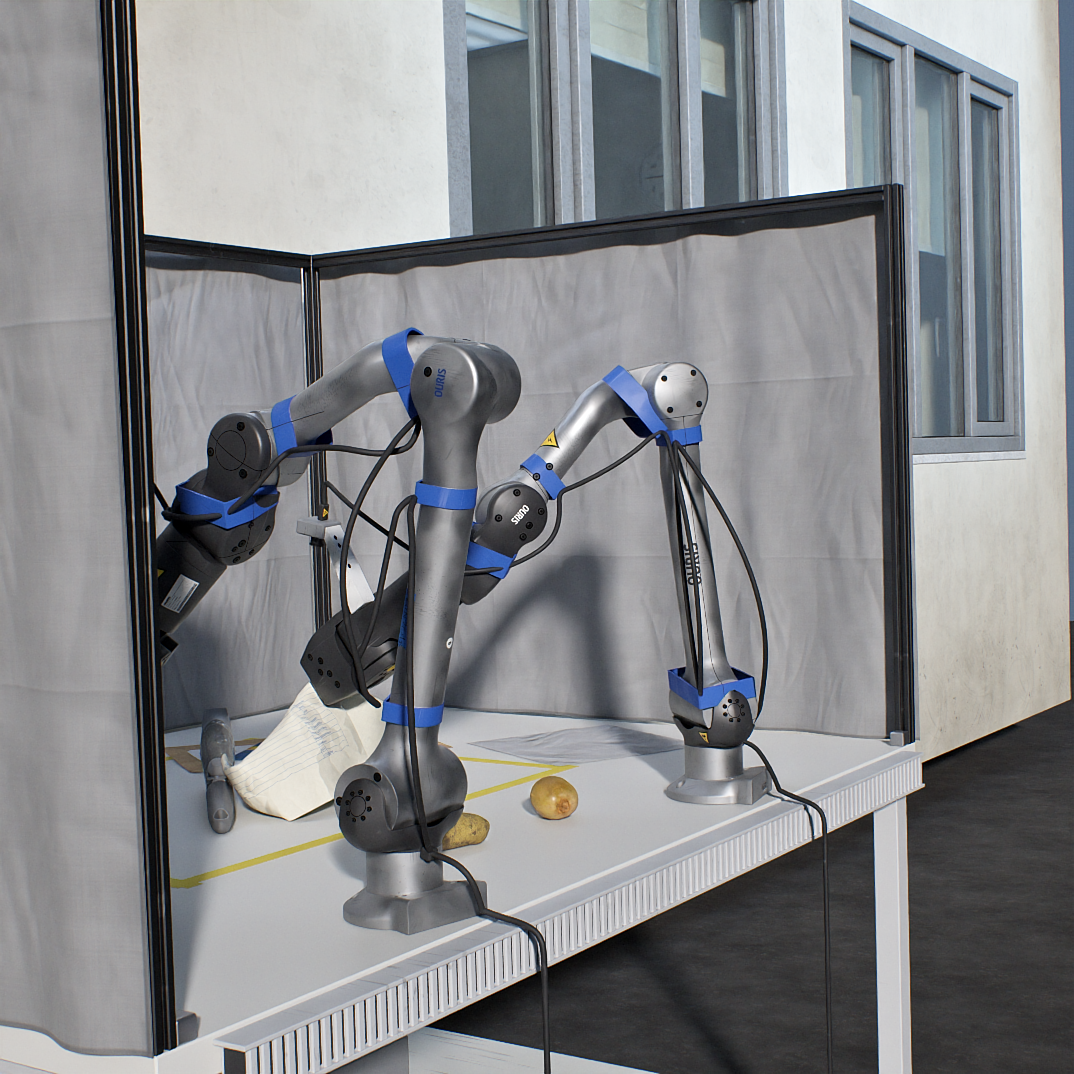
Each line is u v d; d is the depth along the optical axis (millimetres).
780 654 2330
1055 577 6167
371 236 3028
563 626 2533
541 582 2555
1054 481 6159
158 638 1108
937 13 5239
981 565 5544
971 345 5472
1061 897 4184
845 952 3781
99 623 1102
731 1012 3397
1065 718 6928
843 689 2268
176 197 2644
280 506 2713
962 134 5442
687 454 1826
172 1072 1117
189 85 2667
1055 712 7092
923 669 5136
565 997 3525
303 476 2759
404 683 1404
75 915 1113
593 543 2485
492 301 2560
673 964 3732
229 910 1469
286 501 2726
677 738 2298
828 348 2266
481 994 1354
